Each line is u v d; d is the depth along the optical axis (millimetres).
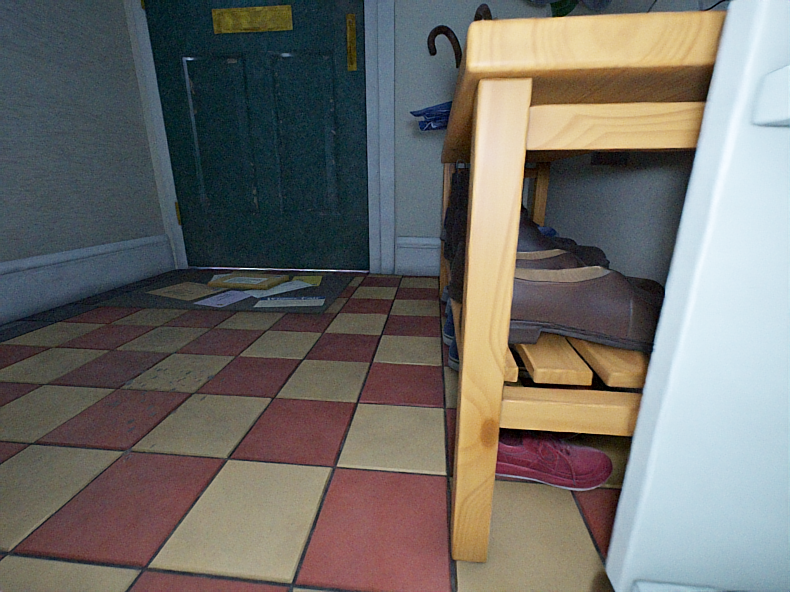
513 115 245
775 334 159
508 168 255
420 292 1289
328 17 1313
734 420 172
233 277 1393
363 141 1420
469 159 972
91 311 1097
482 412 312
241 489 451
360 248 1543
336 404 626
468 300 286
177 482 462
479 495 338
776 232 147
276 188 1508
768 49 131
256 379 708
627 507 203
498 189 260
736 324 159
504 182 258
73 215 1202
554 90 275
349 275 1537
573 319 373
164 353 819
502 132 249
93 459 501
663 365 175
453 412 604
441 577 349
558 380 334
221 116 1455
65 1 1156
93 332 939
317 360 785
